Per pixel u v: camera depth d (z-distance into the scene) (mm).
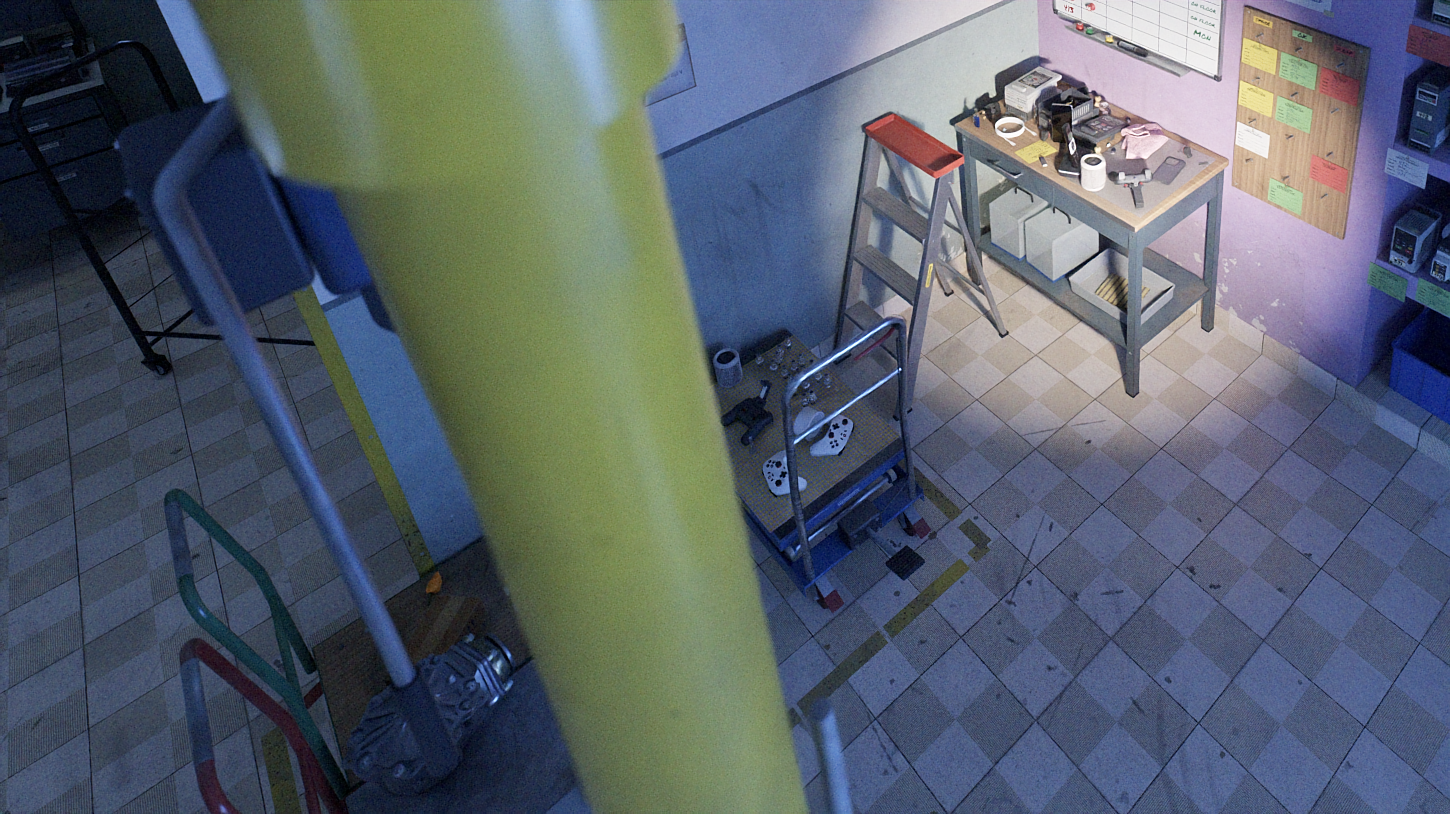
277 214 1051
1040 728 2645
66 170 4492
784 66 3300
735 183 3302
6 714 2849
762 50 3220
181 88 5277
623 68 446
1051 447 3441
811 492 2998
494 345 476
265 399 979
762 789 708
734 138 3246
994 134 3776
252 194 1029
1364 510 3172
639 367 523
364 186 405
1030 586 2995
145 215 978
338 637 2776
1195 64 3527
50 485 3517
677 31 500
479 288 461
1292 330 3625
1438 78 2934
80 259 4626
